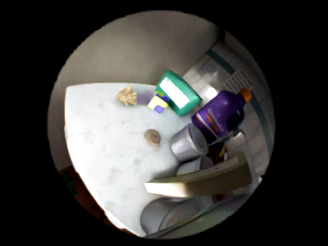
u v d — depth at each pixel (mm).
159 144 162
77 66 90
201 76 418
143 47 174
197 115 323
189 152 146
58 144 165
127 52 161
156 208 65
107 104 137
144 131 159
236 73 276
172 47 225
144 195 86
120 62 178
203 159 128
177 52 262
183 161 170
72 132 69
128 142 125
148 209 68
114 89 171
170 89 262
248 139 322
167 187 64
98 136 97
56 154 167
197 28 150
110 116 128
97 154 83
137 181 95
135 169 105
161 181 79
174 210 51
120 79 237
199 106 488
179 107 262
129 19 67
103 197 55
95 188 56
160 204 72
